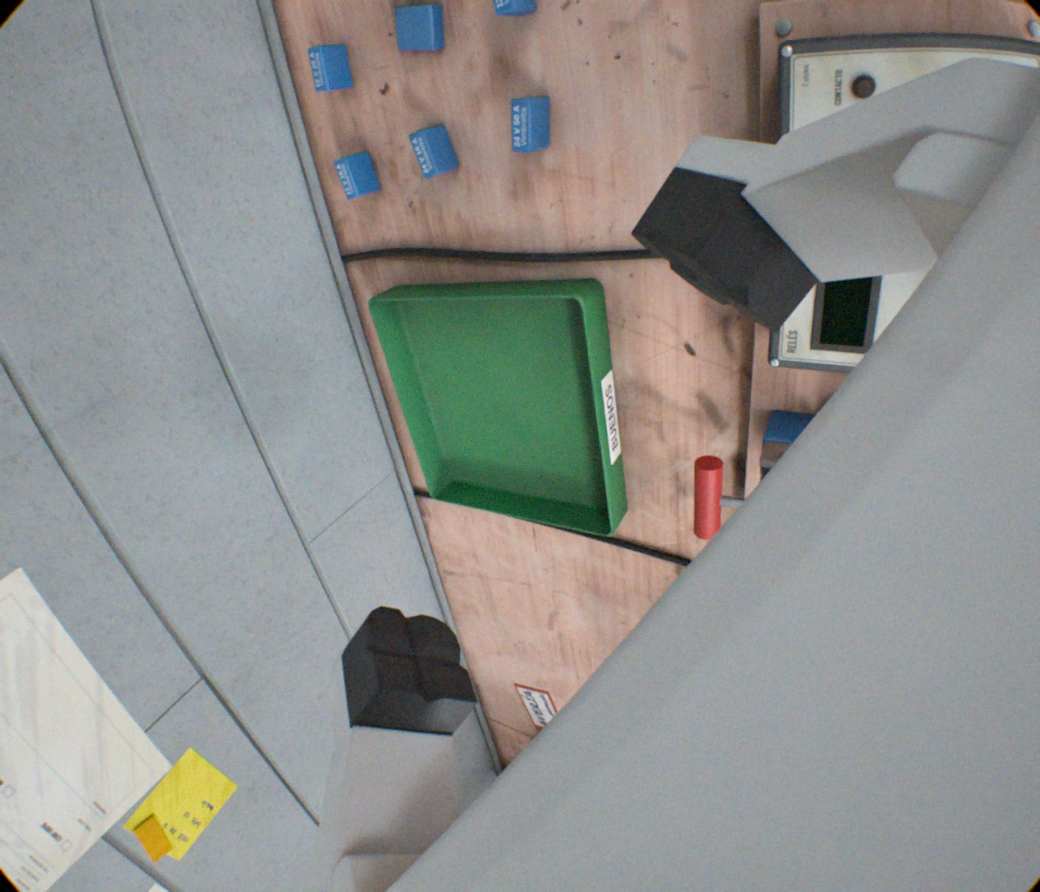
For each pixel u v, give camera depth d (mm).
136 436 369
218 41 366
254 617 474
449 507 601
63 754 341
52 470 325
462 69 348
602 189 348
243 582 460
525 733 804
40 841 323
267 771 505
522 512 502
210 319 405
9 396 298
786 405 351
